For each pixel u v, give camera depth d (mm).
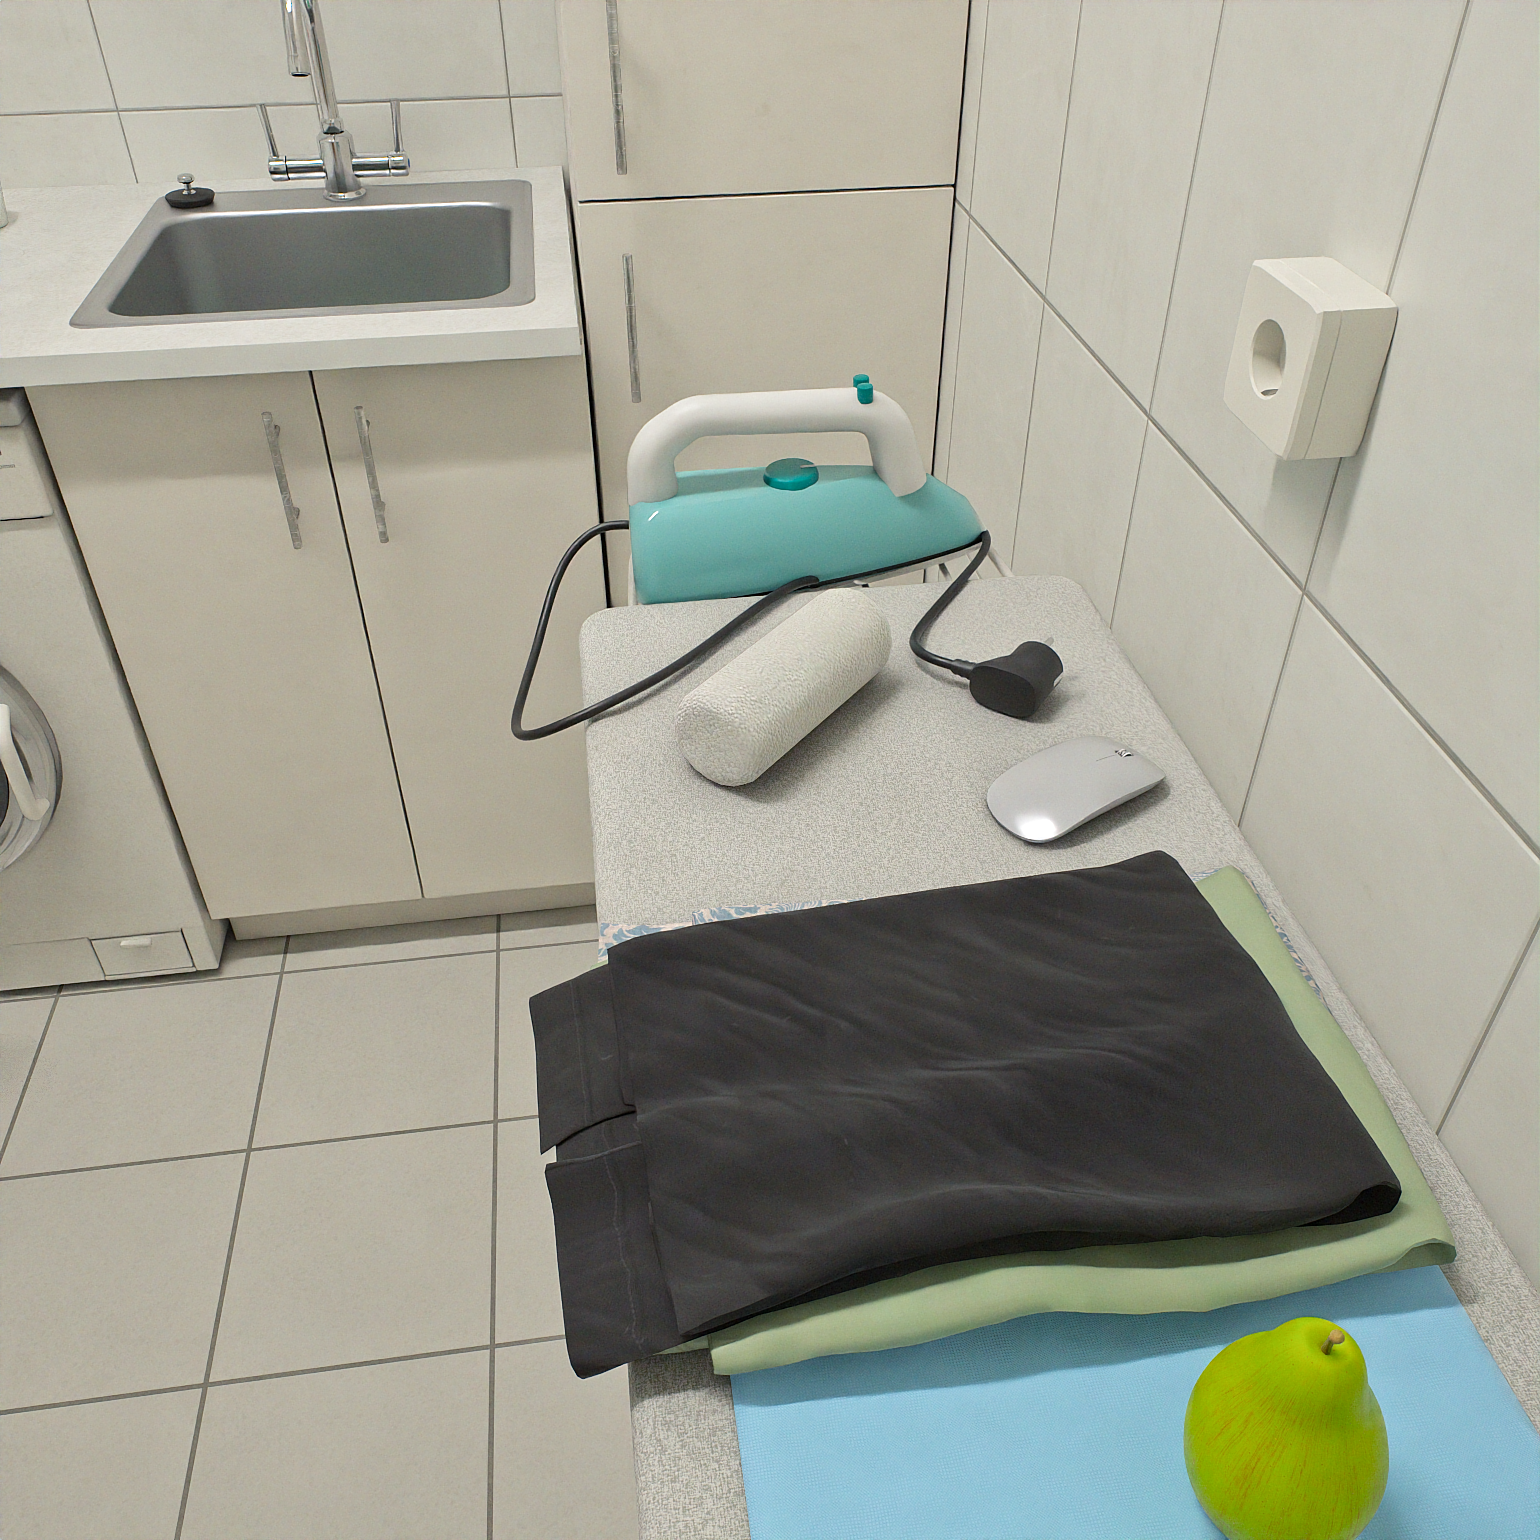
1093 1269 539
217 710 1645
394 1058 1784
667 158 1354
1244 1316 553
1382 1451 452
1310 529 781
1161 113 923
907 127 1368
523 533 1559
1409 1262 557
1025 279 1228
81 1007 1856
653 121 1331
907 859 774
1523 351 592
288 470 1474
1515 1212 651
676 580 1002
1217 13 834
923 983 664
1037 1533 488
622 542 1607
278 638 1597
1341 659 760
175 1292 1522
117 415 1412
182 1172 1646
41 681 1573
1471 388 629
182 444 1440
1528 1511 492
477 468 1503
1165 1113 592
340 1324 1491
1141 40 944
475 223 1741
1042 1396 527
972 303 1396
